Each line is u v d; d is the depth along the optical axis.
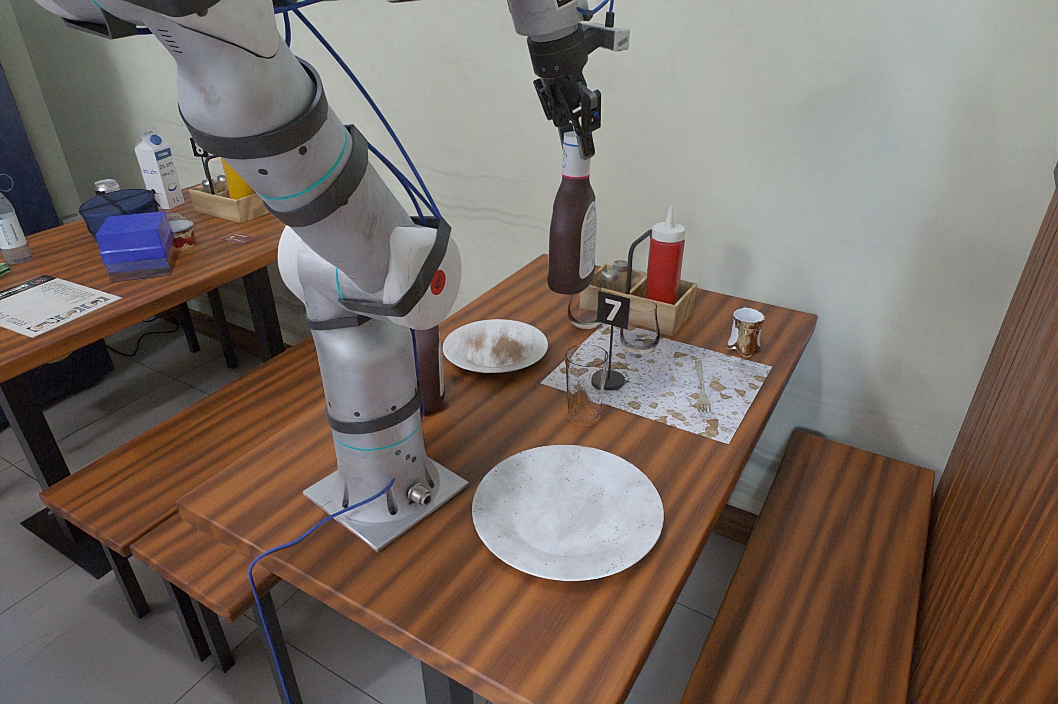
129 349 2.905
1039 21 1.128
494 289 1.637
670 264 1.402
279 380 1.848
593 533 0.949
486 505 0.980
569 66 0.892
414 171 0.765
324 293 0.812
